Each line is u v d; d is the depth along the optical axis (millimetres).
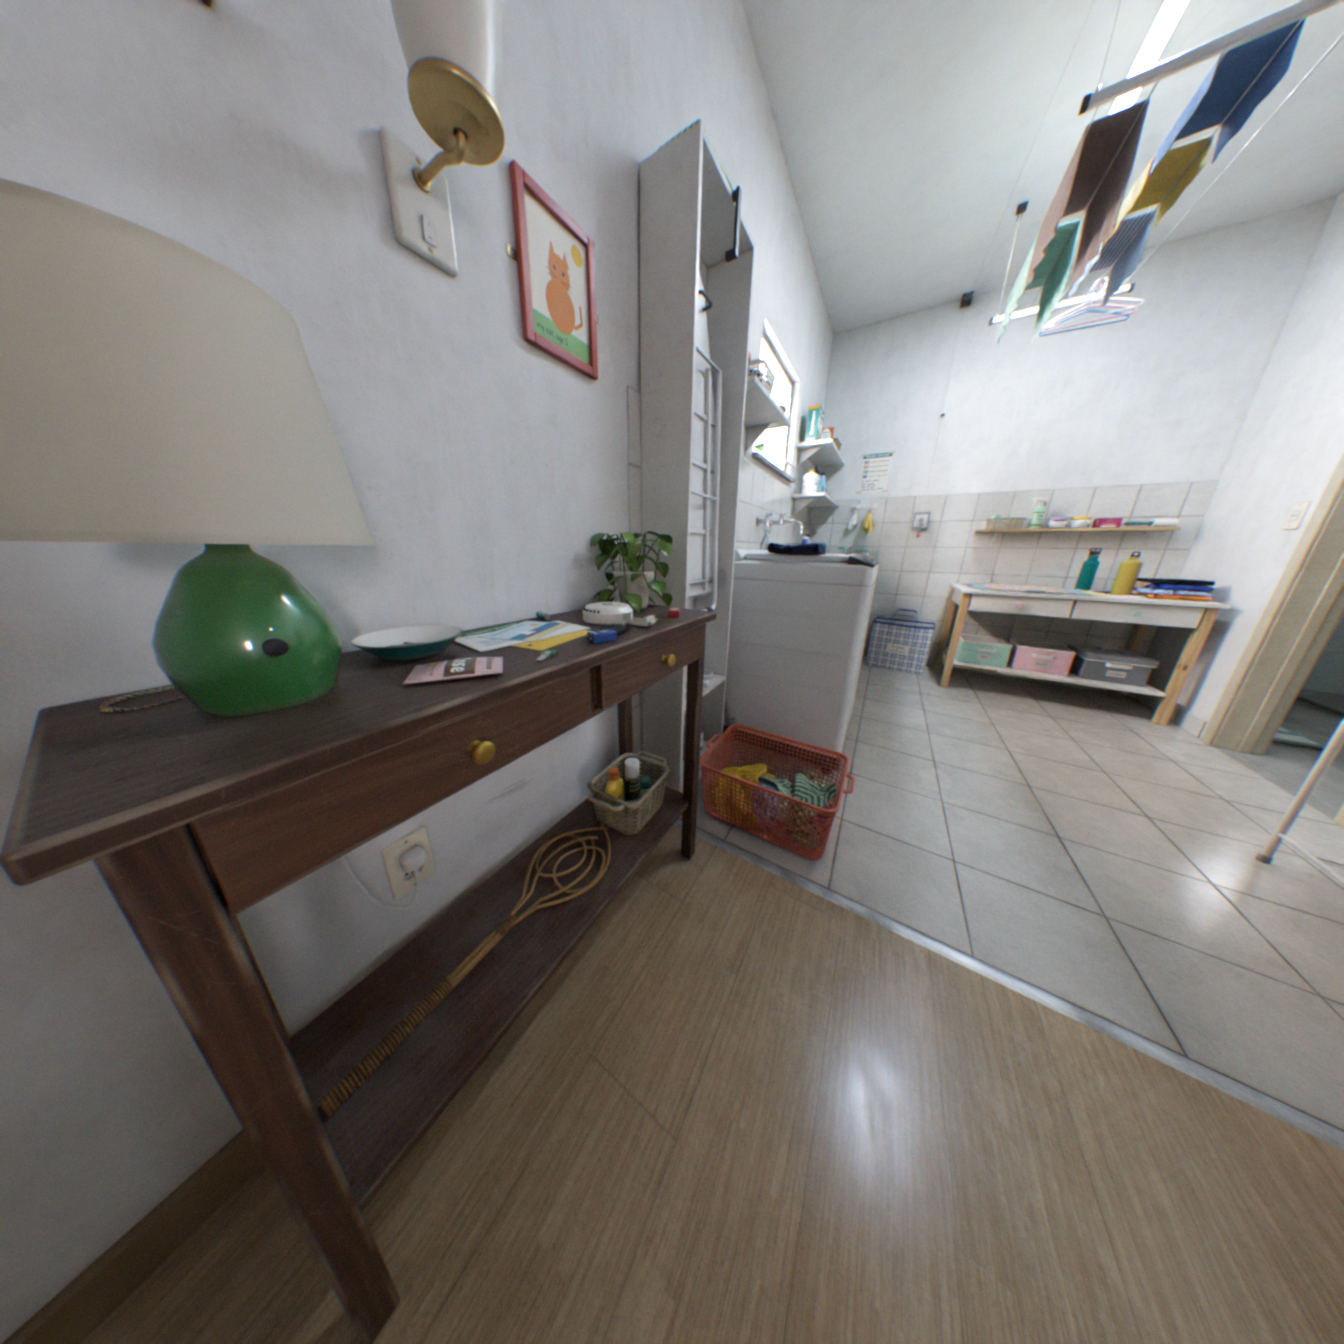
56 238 212
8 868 185
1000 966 844
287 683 343
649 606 998
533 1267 484
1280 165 1602
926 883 1053
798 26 1199
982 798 1421
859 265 2198
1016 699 2389
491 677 442
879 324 2737
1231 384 2001
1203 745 1843
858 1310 459
